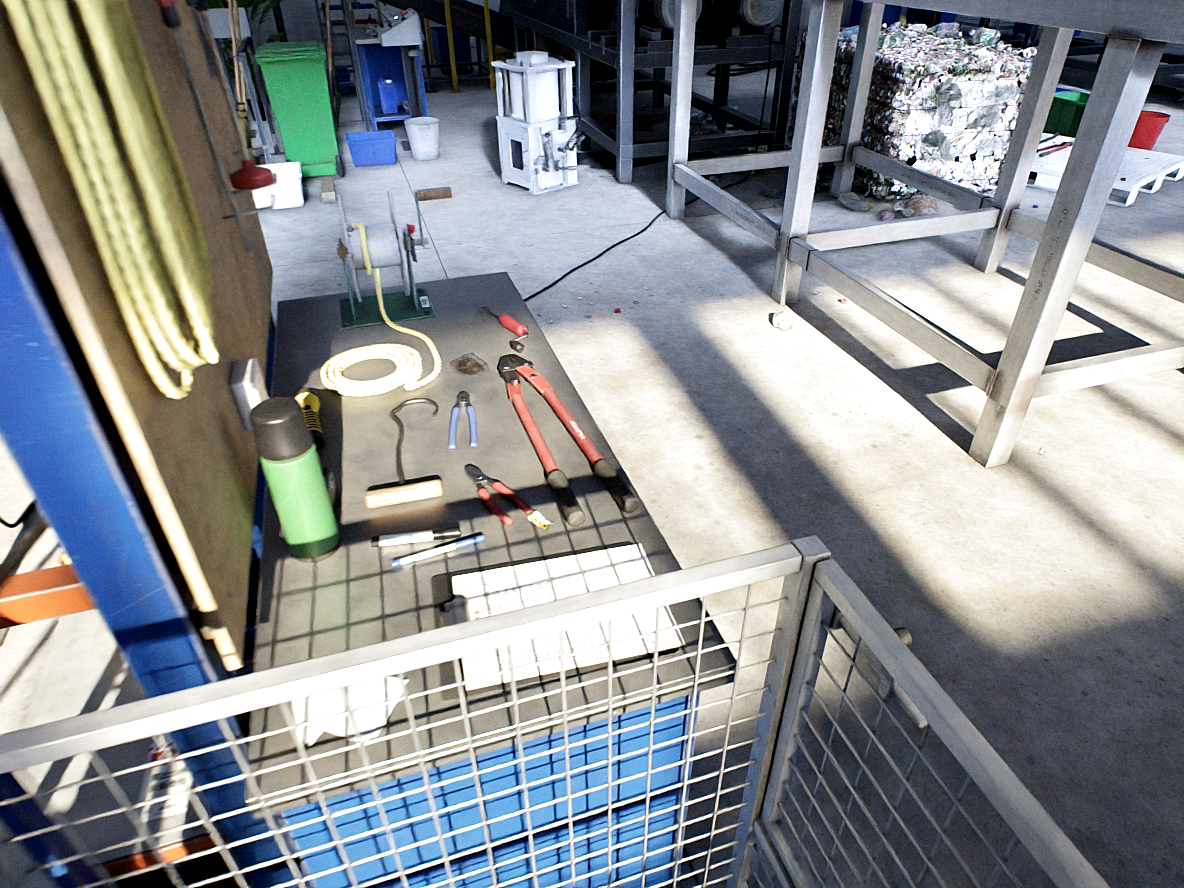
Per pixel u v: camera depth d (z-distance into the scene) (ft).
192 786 3.694
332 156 19.462
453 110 26.630
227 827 3.464
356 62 21.785
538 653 3.324
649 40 17.321
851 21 40.286
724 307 12.864
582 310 12.829
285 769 2.894
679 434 9.705
